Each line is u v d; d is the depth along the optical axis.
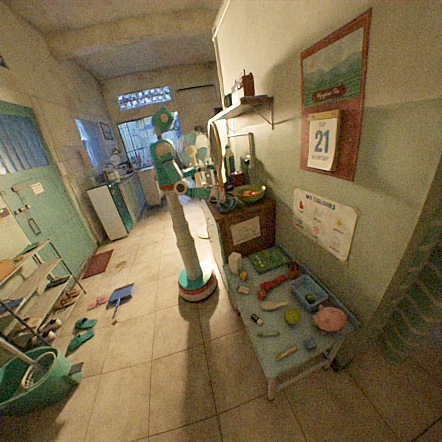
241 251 1.142
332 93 0.488
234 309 1.258
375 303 0.507
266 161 1.048
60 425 0.717
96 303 1.497
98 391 0.865
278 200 1.024
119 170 3.666
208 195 0.934
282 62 0.662
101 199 2.391
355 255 0.563
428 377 0.642
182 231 1.228
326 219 0.670
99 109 3.665
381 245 0.457
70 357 1.065
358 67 0.383
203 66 4.433
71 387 0.877
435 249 0.436
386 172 0.400
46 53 1.943
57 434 0.688
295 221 0.897
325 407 0.668
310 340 0.576
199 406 0.777
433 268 0.443
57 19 1.770
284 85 0.698
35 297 1.273
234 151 1.588
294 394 0.750
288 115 0.734
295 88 0.641
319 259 0.770
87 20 1.936
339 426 0.594
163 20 2.281
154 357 1.041
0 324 0.936
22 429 0.720
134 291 1.622
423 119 0.288
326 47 0.449
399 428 0.546
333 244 0.660
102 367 0.999
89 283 1.827
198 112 4.904
